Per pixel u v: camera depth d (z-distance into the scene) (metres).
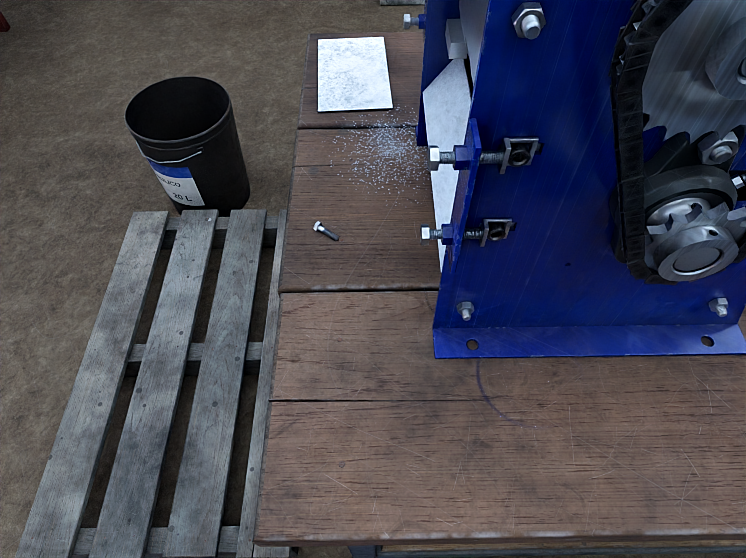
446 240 0.345
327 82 0.692
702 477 0.402
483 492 0.397
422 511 0.390
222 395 1.208
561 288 0.420
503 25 0.233
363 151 0.619
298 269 0.520
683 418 0.429
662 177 0.292
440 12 0.486
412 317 0.487
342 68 0.710
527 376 0.452
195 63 2.180
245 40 2.277
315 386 0.448
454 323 0.468
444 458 0.412
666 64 0.198
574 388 0.445
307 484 0.402
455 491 0.398
